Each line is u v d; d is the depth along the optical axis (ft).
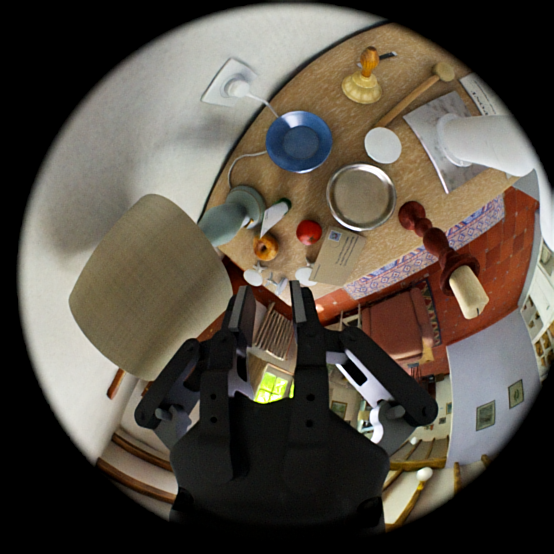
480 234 2.451
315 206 1.157
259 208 1.208
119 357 0.231
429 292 4.801
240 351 0.235
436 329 6.067
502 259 2.194
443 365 9.146
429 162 0.601
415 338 3.353
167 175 0.624
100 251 0.249
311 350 0.193
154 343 0.355
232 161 1.029
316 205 1.149
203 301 0.535
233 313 0.265
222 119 0.577
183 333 0.476
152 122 0.240
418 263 4.250
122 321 0.264
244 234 1.546
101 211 0.305
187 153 0.621
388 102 0.426
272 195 1.184
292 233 1.390
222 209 0.925
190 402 0.168
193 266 0.472
